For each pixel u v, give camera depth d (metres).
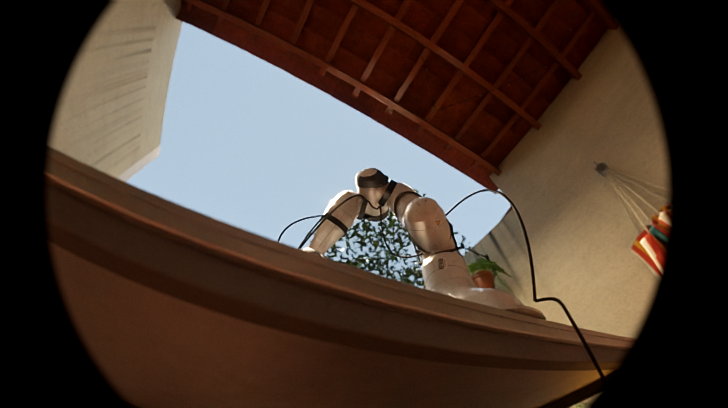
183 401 0.580
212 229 0.224
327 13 1.867
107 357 0.425
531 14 1.738
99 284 0.256
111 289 0.260
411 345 0.245
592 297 1.221
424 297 0.309
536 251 1.698
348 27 1.930
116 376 0.516
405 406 0.517
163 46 1.947
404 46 1.989
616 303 1.085
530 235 1.797
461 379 0.417
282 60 2.113
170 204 0.219
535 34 1.694
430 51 1.934
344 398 0.466
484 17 1.777
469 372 0.397
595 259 1.293
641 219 1.116
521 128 2.241
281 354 0.336
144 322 0.303
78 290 0.269
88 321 0.324
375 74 2.119
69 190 0.176
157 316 0.289
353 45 2.016
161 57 2.002
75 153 1.446
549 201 1.753
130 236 0.186
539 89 1.985
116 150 1.946
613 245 1.222
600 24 1.652
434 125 2.299
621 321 1.021
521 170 2.118
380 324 0.243
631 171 1.249
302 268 0.241
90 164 1.659
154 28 1.705
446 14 1.787
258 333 0.300
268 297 0.212
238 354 0.342
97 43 1.228
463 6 1.762
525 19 1.737
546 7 1.666
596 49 1.708
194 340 0.323
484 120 2.242
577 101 1.782
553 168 1.818
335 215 0.848
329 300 0.239
